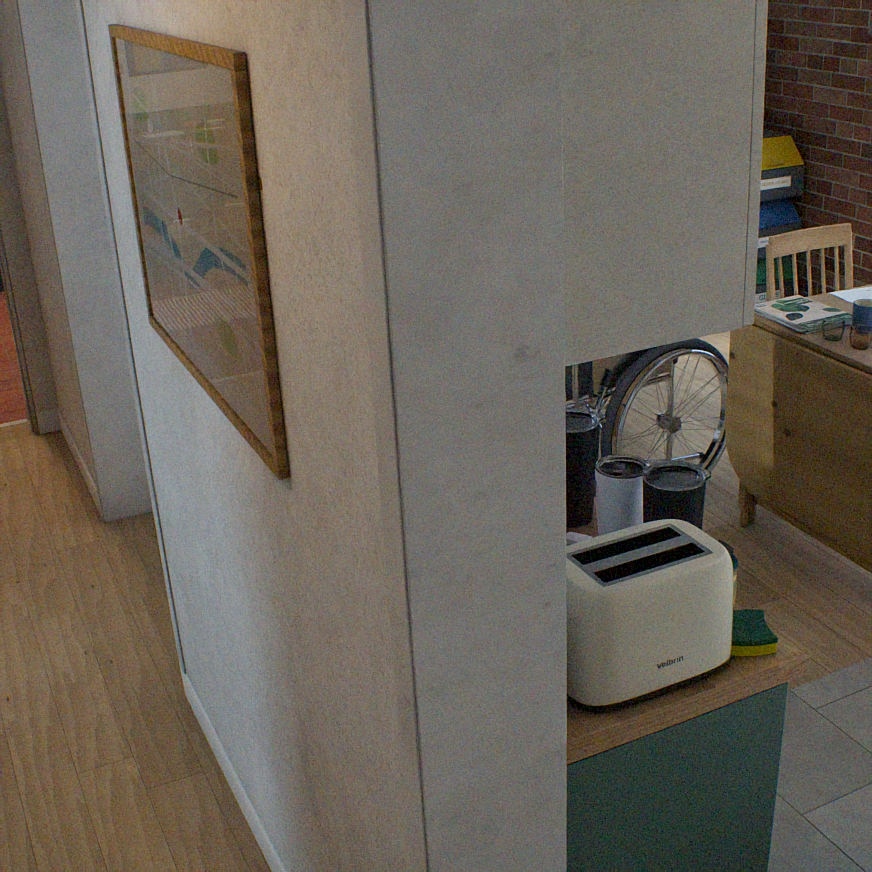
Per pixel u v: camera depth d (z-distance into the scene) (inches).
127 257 102.78
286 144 55.38
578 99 49.38
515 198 48.13
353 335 52.55
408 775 58.82
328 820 78.99
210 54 61.60
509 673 57.17
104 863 105.17
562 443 53.61
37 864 105.21
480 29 44.85
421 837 59.21
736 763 69.61
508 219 48.34
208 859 105.31
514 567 54.95
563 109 49.24
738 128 53.44
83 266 153.64
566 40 48.16
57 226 150.33
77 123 146.84
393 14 43.17
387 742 61.82
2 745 121.60
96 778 116.28
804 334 138.67
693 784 68.55
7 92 171.79
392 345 48.13
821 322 140.19
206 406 85.13
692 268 55.12
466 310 49.01
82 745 121.25
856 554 139.85
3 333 253.07
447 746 57.13
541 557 55.45
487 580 54.53
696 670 66.24
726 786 69.99
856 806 107.13
